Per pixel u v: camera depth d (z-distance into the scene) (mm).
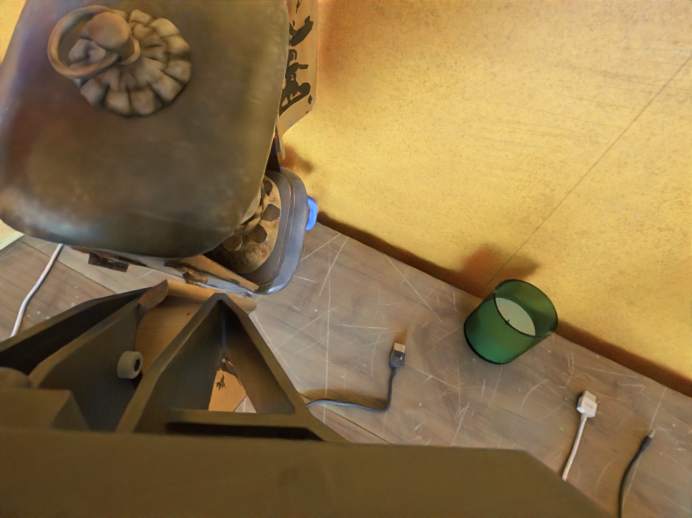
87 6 80
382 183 450
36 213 75
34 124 75
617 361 504
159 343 90
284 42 88
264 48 85
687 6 240
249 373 83
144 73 75
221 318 91
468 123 354
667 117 287
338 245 491
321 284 449
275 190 213
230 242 181
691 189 316
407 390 386
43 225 76
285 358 385
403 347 409
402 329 430
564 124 320
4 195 75
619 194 343
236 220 81
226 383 128
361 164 442
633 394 429
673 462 388
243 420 61
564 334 509
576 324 486
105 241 77
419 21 309
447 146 380
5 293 376
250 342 77
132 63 74
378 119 390
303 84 198
